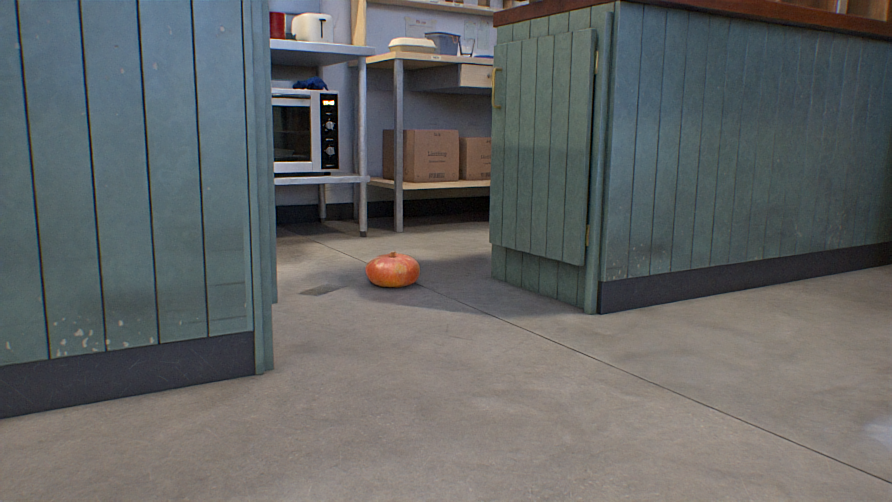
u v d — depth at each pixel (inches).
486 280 93.21
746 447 44.44
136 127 48.68
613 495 38.38
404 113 157.69
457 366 59.09
